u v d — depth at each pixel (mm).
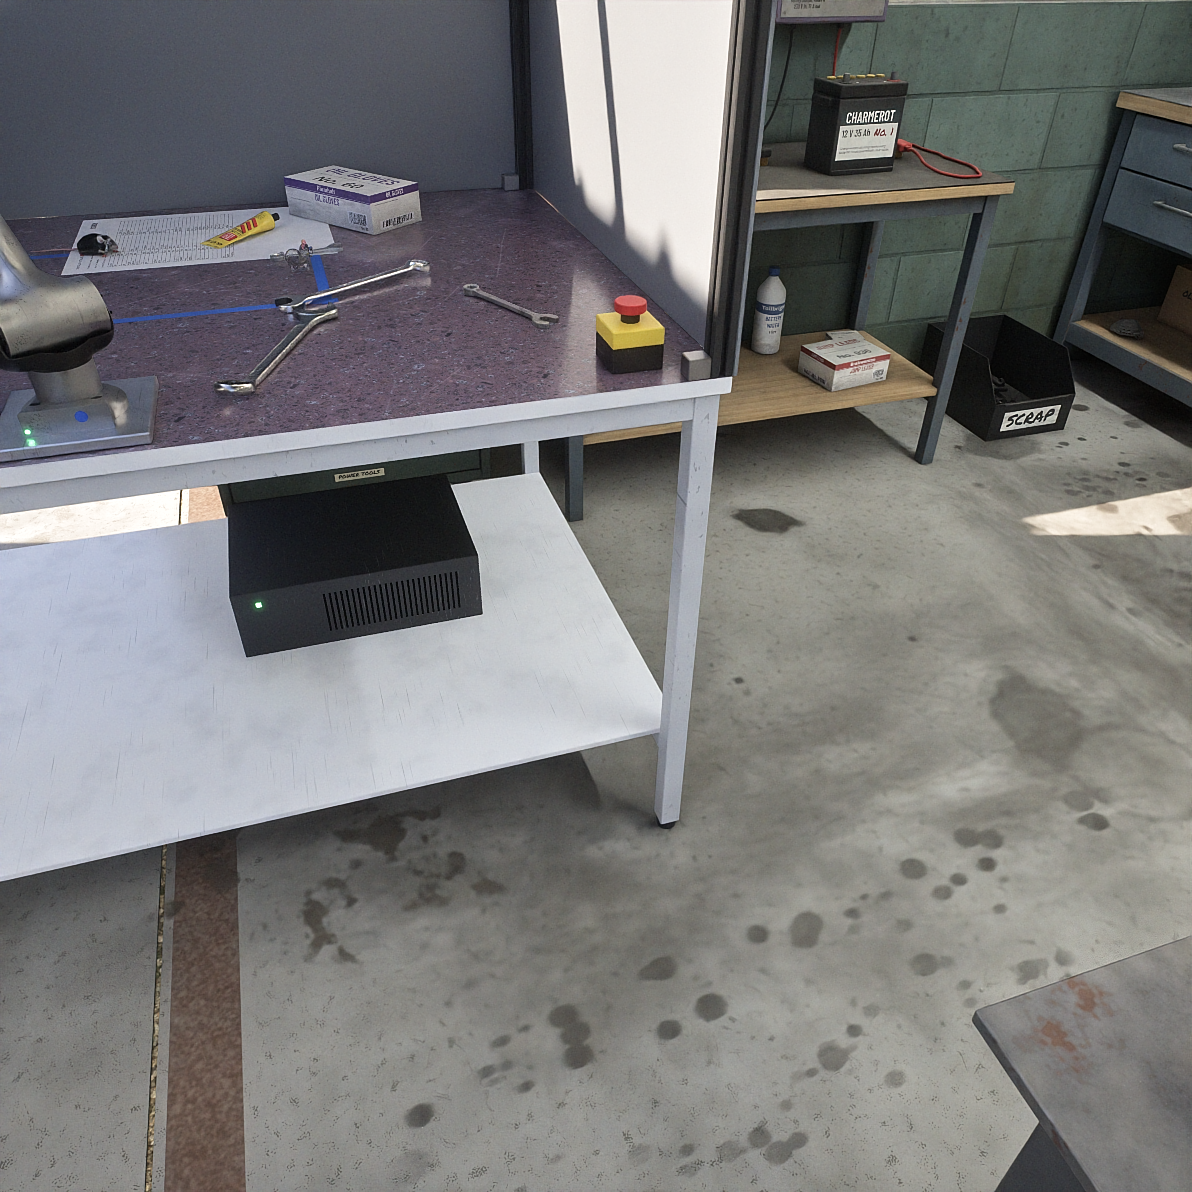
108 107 1626
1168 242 2796
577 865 1624
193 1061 1342
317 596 1676
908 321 3131
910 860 1640
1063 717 1936
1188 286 3121
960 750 1858
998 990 1448
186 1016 1396
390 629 1769
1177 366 2935
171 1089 1310
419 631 1774
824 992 1442
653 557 2386
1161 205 2748
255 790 1454
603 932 1520
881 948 1504
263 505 1862
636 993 1436
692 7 1094
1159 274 3354
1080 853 1660
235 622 1788
